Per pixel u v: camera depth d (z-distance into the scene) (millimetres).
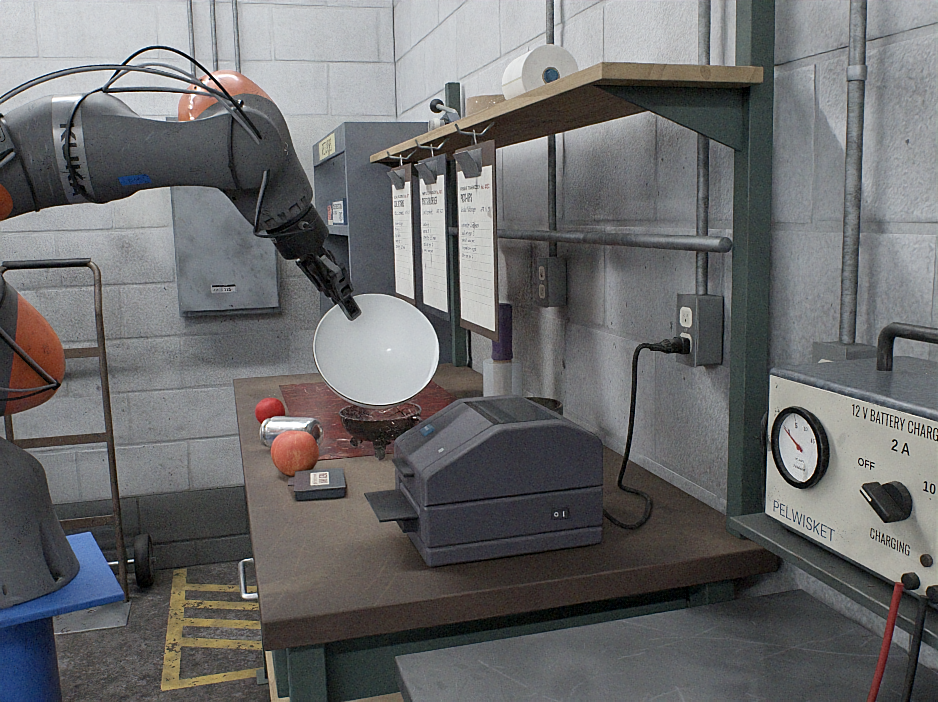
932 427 651
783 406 829
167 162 1042
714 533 1214
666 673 924
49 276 3144
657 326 1483
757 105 1103
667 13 1378
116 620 2957
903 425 680
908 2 901
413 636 1125
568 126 1568
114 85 3114
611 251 1638
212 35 3154
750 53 1091
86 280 3181
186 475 3382
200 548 3437
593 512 1163
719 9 1238
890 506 676
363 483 1484
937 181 883
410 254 1977
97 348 2957
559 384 1937
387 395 1268
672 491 1401
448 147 1999
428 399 2140
